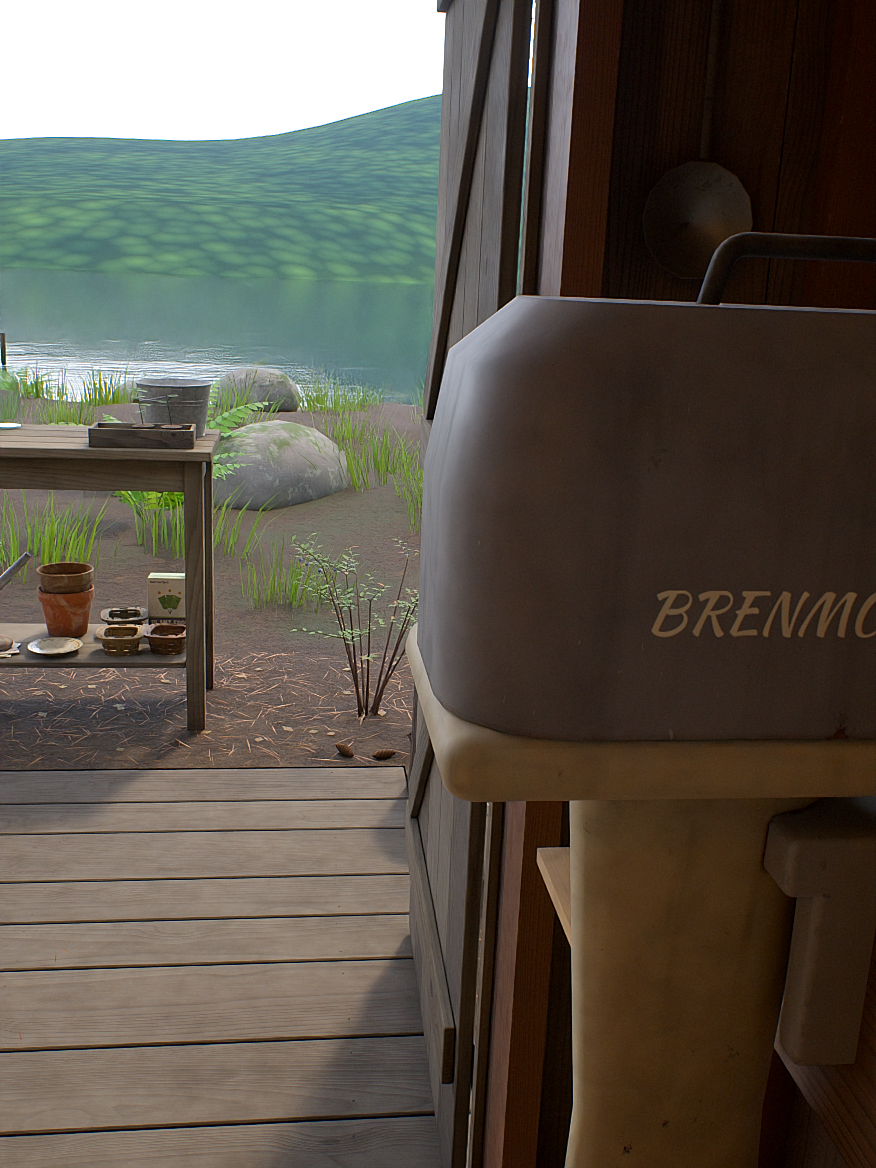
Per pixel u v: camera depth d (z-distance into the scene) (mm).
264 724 3334
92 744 3145
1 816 2723
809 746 633
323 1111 1817
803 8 1150
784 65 1162
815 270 1145
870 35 1078
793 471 593
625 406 578
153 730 3257
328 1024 2026
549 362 585
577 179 1079
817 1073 793
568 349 589
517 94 1241
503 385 594
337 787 2954
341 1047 1968
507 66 1250
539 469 584
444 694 647
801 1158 1359
